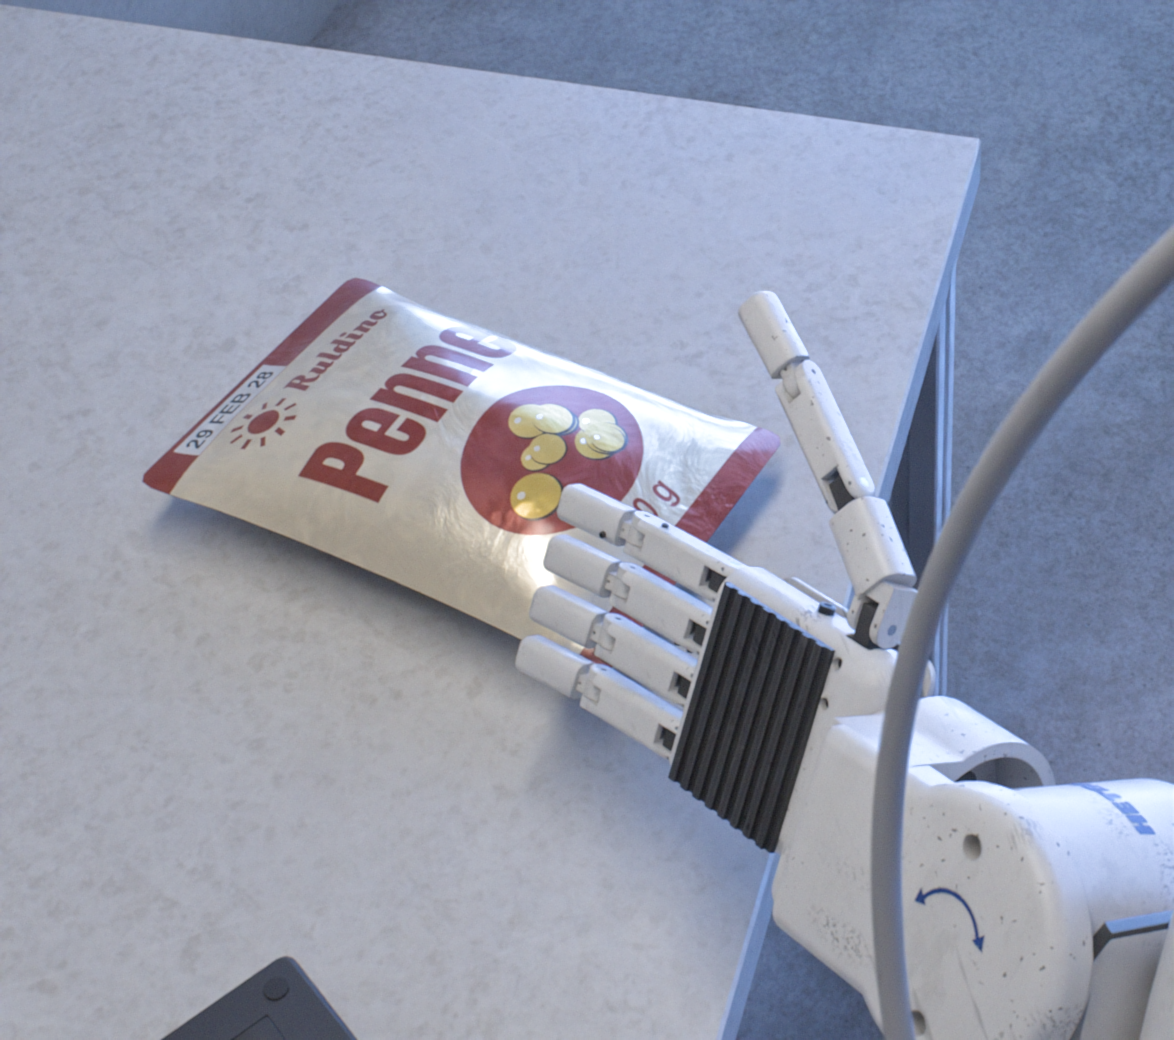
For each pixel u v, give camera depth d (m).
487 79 1.177
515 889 0.830
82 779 0.866
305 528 0.905
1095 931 0.609
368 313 0.990
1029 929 0.599
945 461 1.279
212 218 1.099
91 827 0.850
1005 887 0.606
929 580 0.402
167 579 0.936
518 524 0.887
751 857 0.840
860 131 1.145
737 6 2.479
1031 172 2.275
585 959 0.810
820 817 0.658
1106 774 1.756
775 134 1.144
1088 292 2.148
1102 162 2.286
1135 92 2.368
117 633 0.916
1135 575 1.899
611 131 1.146
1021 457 0.376
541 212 1.101
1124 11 2.470
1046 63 2.404
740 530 0.954
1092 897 0.612
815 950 0.655
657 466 0.922
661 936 0.816
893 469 1.004
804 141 1.140
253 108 1.160
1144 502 1.957
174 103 1.163
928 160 1.129
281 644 0.912
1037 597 1.882
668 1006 0.796
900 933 0.450
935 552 0.398
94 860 0.840
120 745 0.877
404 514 0.891
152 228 1.093
